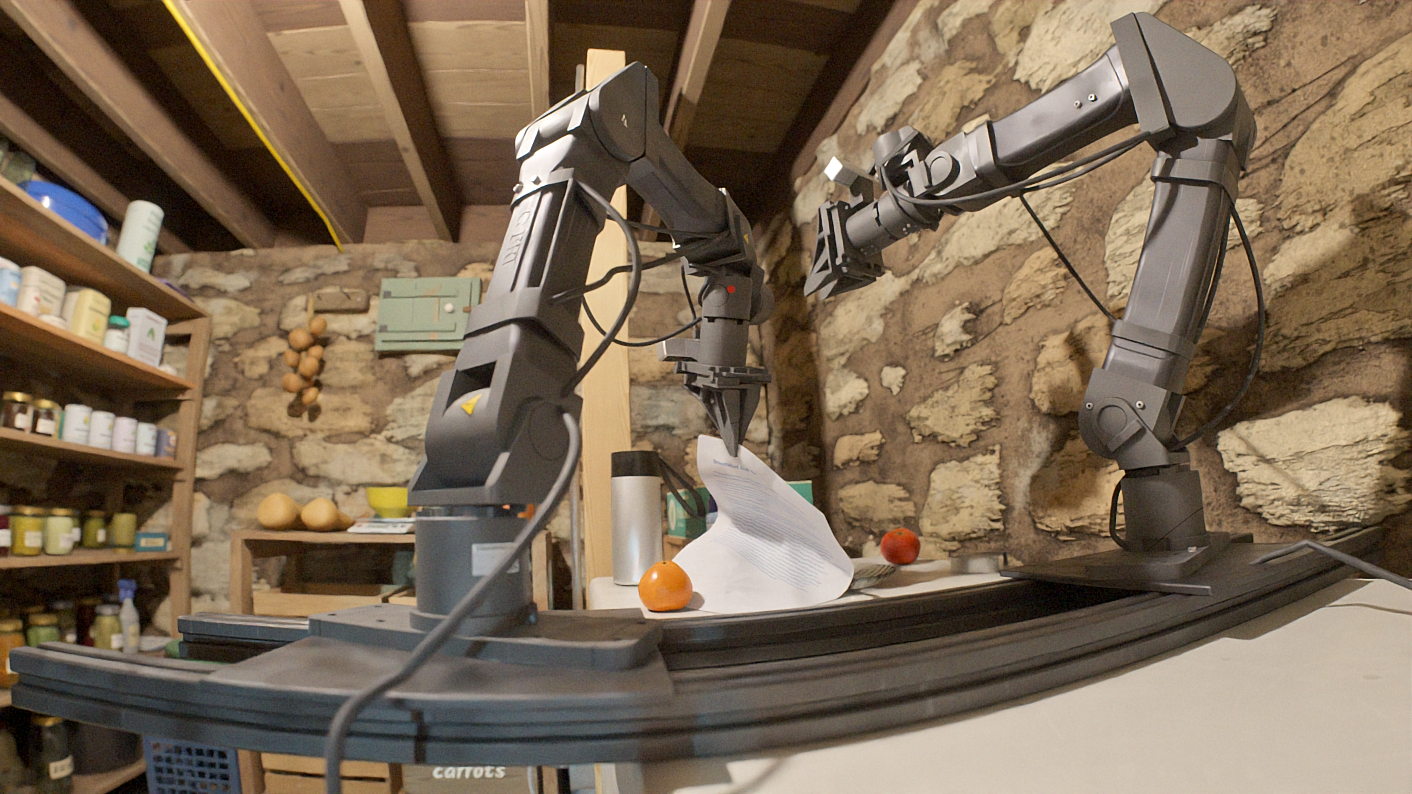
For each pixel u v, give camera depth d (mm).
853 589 627
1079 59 655
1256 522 460
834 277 671
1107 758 151
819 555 612
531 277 325
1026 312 844
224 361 1813
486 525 264
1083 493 715
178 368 1761
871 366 1383
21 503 1199
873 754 193
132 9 970
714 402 651
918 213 562
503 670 221
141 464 1474
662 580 554
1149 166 576
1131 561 305
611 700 190
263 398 1798
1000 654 226
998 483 914
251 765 1197
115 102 1038
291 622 327
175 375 1594
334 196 1780
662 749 202
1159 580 273
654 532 797
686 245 601
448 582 254
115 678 176
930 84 1047
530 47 1153
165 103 1240
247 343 1842
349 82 1436
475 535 260
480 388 330
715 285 614
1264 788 103
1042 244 802
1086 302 717
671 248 2186
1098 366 679
